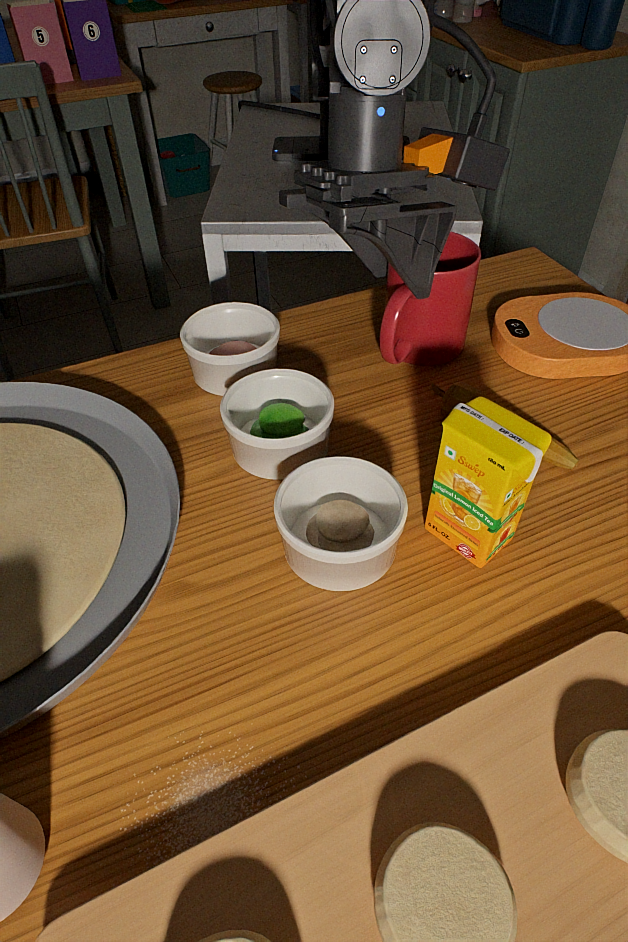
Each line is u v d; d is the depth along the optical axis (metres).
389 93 0.387
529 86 1.697
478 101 1.853
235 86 2.815
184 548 0.460
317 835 0.311
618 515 0.473
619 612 0.416
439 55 1.946
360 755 0.356
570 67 1.709
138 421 0.526
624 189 2.002
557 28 1.717
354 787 0.326
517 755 0.335
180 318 2.326
